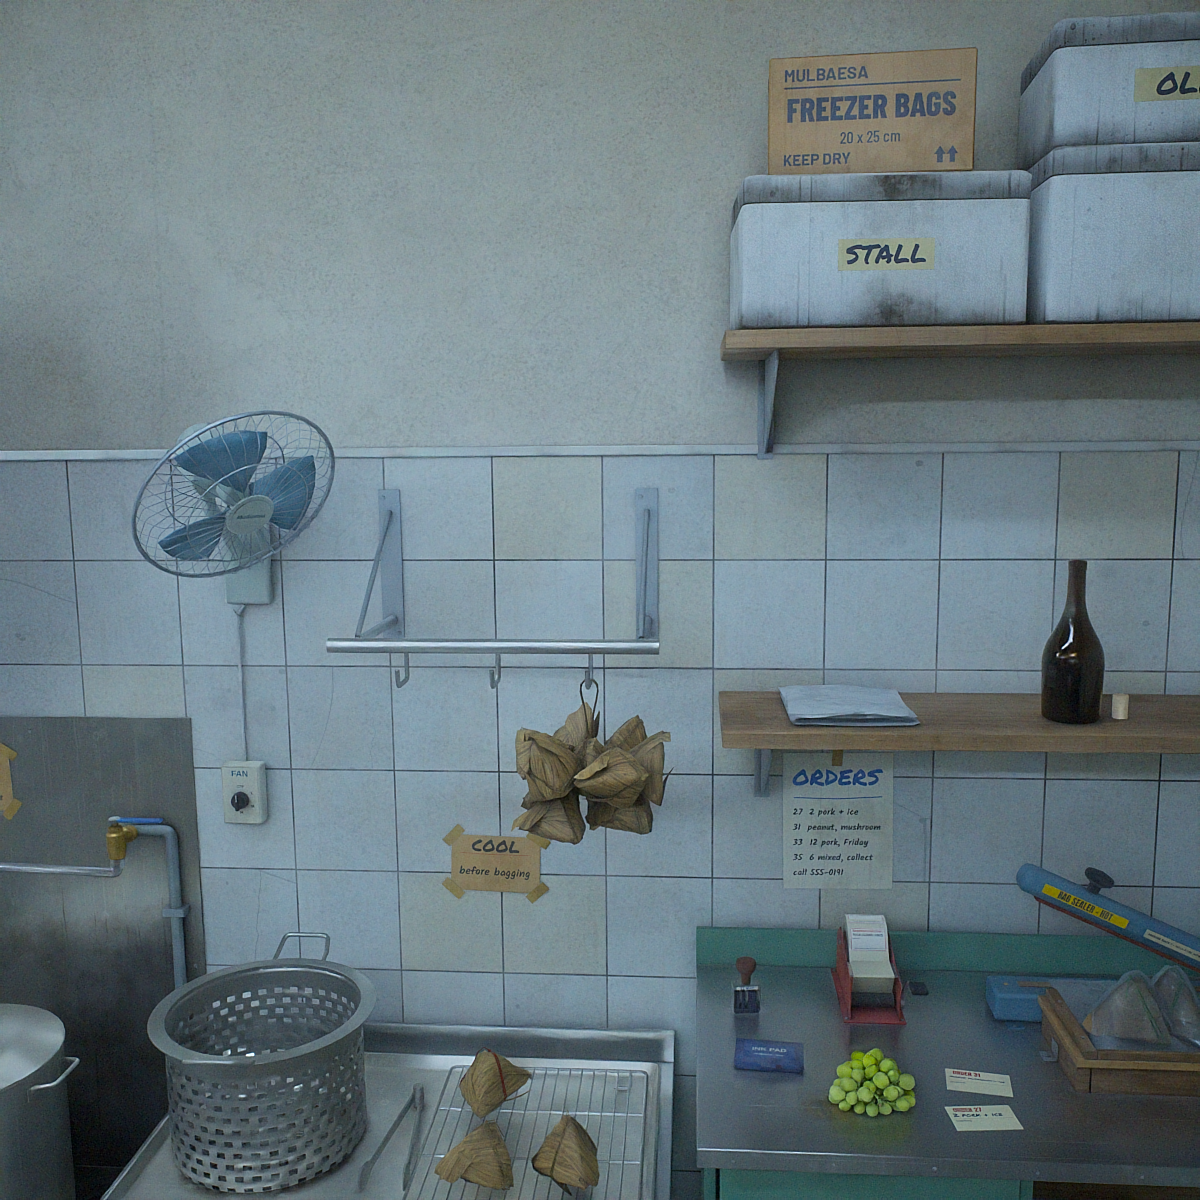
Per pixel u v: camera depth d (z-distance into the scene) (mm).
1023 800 2144
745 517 2110
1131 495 2052
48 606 2237
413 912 2268
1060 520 2067
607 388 2096
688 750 2180
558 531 2140
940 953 2171
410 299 2101
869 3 1971
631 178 2041
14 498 2211
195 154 2094
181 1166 1896
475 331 2100
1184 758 2110
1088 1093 1771
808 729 1872
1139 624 2083
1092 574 2076
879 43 1978
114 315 2147
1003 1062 1860
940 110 1705
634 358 2085
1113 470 2048
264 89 2068
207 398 2155
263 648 2216
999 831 2156
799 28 1985
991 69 1971
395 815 2243
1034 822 2148
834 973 2160
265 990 2316
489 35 2026
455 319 2100
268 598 2180
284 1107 1847
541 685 2184
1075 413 2039
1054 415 2043
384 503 2152
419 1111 2042
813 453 2079
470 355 2107
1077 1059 1762
